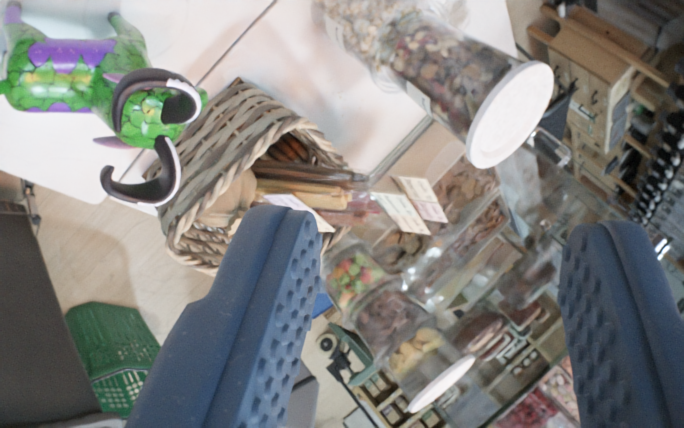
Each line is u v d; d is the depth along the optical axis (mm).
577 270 65
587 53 2150
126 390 1948
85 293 1754
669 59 2352
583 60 2155
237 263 62
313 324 3327
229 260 63
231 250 64
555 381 898
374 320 642
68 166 477
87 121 456
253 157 460
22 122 408
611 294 52
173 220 480
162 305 2120
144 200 315
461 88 394
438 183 862
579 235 63
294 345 64
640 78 2157
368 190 503
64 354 894
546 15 2382
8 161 424
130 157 523
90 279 1723
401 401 4799
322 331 3523
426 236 1022
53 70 291
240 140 479
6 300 904
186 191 486
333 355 3431
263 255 62
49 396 790
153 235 1785
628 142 2788
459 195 970
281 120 472
